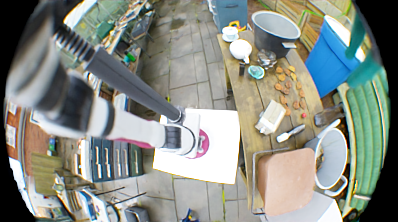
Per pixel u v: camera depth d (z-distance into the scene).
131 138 0.179
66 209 1.797
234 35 0.649
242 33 0.695
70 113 0.068
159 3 3.282
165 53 1.975
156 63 1.952
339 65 0.438
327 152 0.320
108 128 0.125
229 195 1.089
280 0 1.244
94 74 0.150
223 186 1.141
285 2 1.142
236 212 0.995
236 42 0.582
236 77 0.608
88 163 0.715
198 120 0.468
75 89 0.073
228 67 0.638
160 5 3.131
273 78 0.550
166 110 0.376
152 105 0.313
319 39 0.585
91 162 0.728
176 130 0.339
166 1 3.161
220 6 1.030
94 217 0.582
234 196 1.071
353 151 0.473
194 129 0.457
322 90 0.839
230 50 0.614
